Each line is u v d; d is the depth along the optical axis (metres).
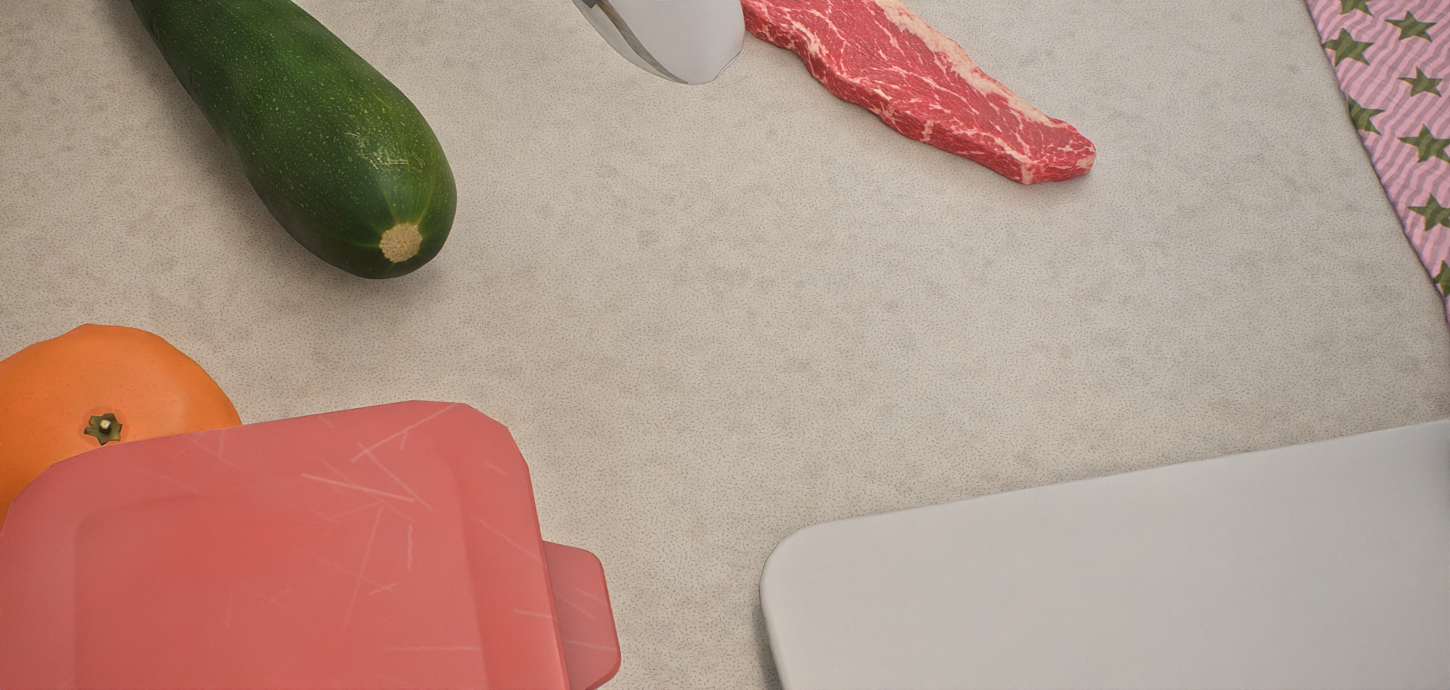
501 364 0.497
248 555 0.355
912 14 0.581
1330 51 0.588
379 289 0.512
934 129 0.550
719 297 0.516
